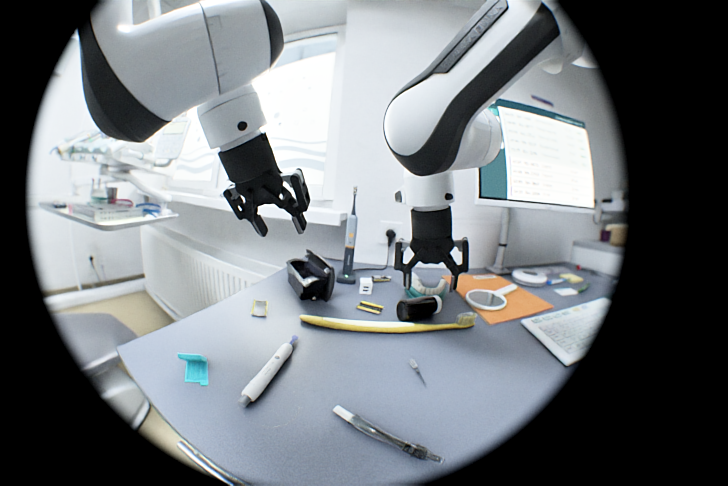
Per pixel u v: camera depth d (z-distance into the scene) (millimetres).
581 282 179
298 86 1085
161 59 65
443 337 219
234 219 880
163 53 63
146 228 940
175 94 90
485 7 56
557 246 416
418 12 662
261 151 225
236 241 871
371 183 710
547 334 104
